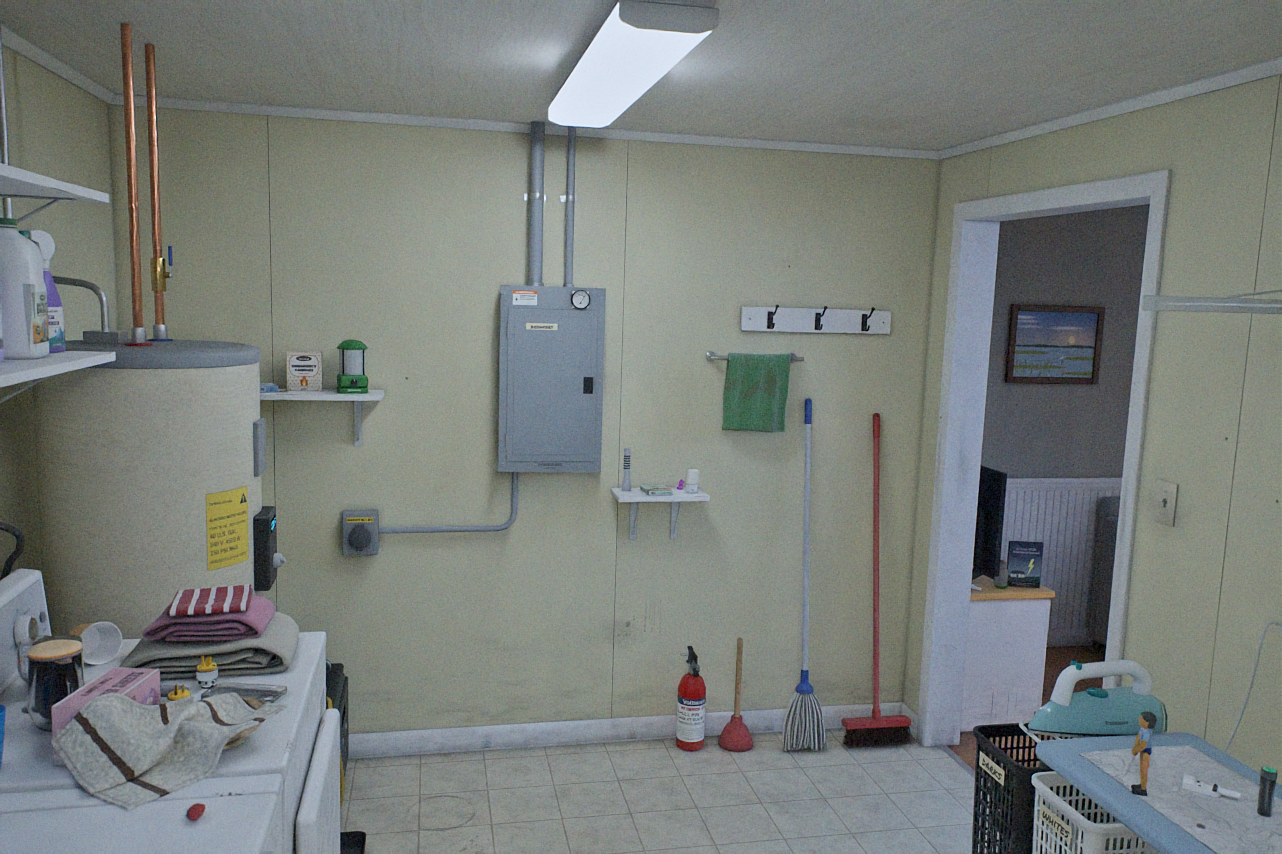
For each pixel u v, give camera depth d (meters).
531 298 3.509
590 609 3.819
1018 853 2.617
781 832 3.284
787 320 3.802
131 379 2.296
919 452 4.013
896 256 3.878
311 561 3.579
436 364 3.574
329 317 3.477
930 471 3.927
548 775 3.614
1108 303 4.971
